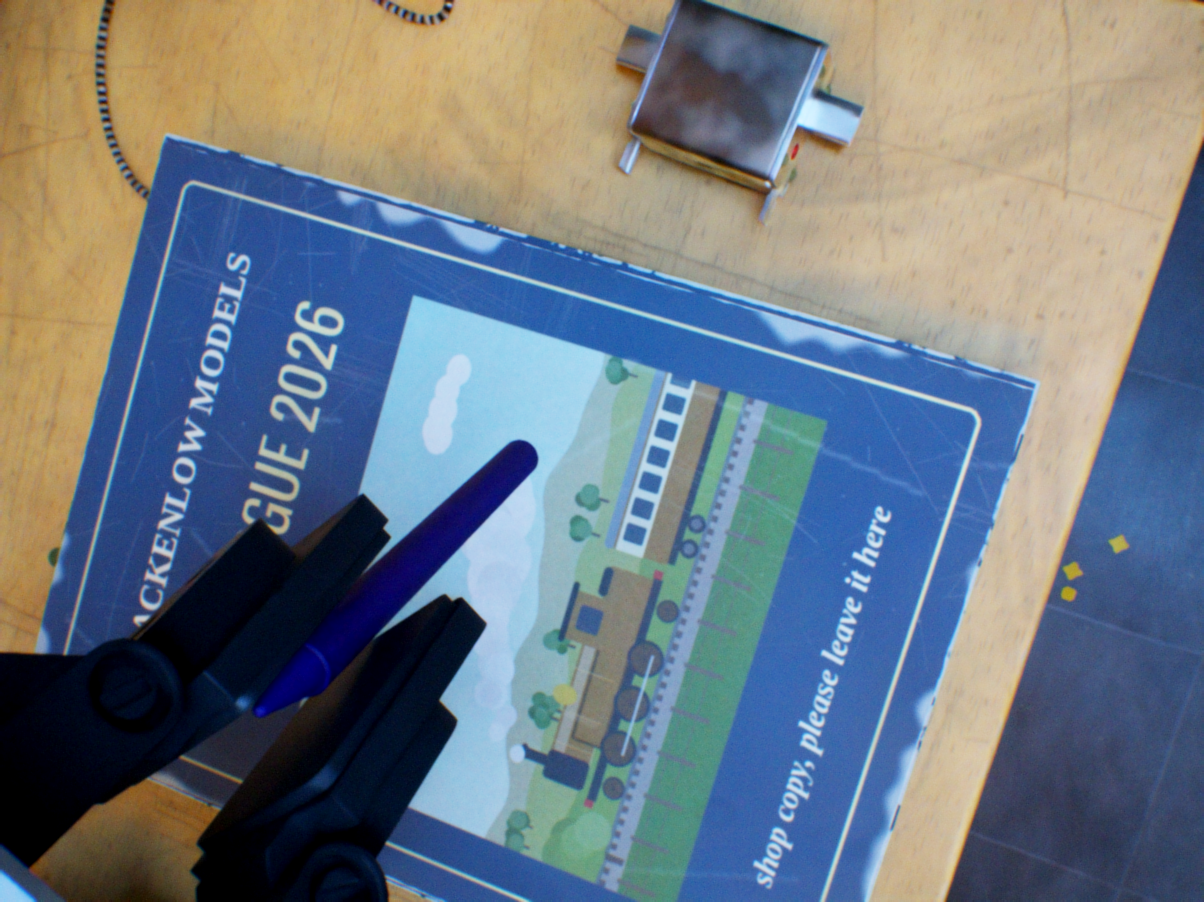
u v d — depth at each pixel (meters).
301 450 0.412
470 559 0.398
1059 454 0.383
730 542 0.377
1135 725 1.110
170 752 0.138
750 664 0.376
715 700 0.379
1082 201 0.379
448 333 0.398
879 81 0.393
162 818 0.466
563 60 0.419
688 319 0.378
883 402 0.364
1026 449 0.385
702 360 0.377
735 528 0.376
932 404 0.361
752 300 0.373
